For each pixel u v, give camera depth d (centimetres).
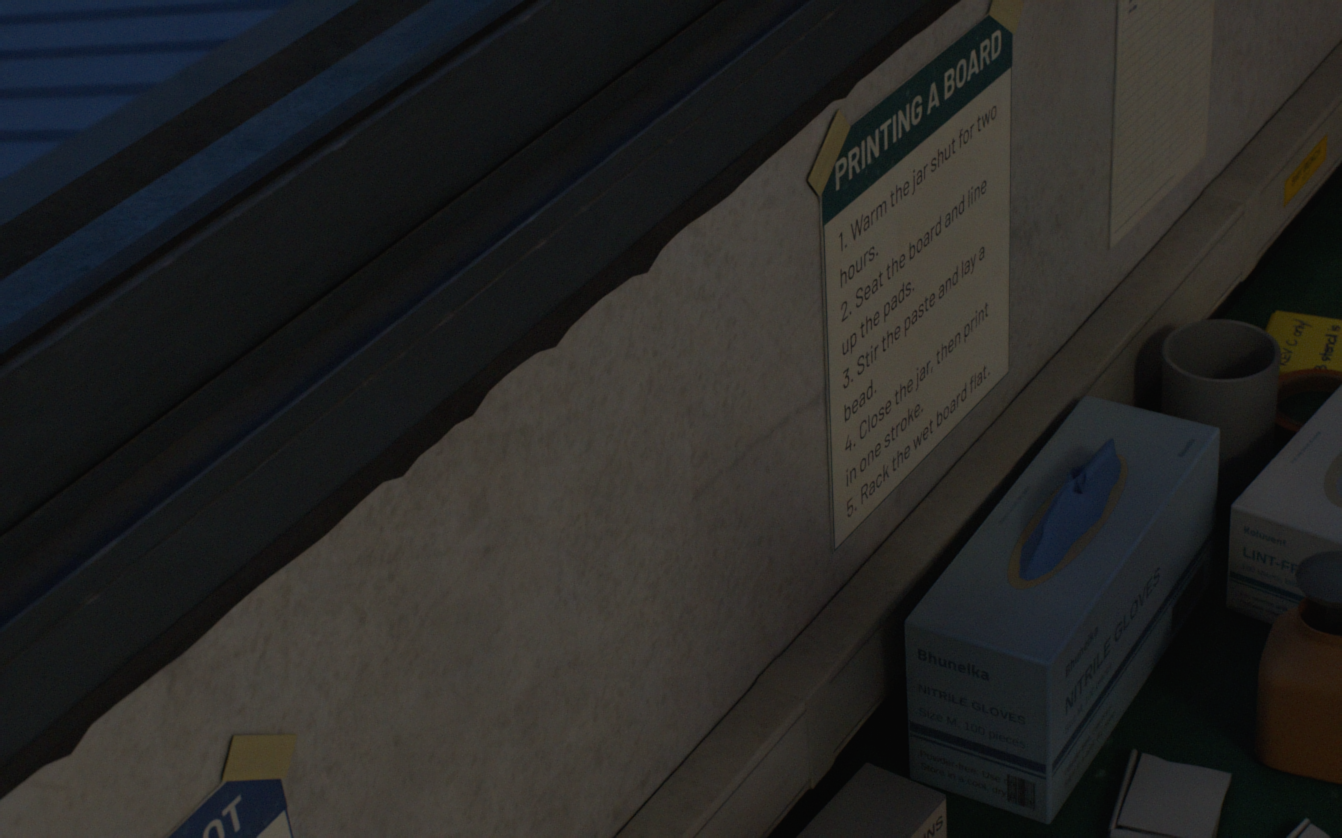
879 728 149.2
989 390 154.5
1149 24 161.8
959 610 139.8
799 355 133.3
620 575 123.2
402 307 107.6
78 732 93.1
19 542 94.6
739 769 132.1
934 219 142.4
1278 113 185.8
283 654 102.4
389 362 104.2
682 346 123.0
